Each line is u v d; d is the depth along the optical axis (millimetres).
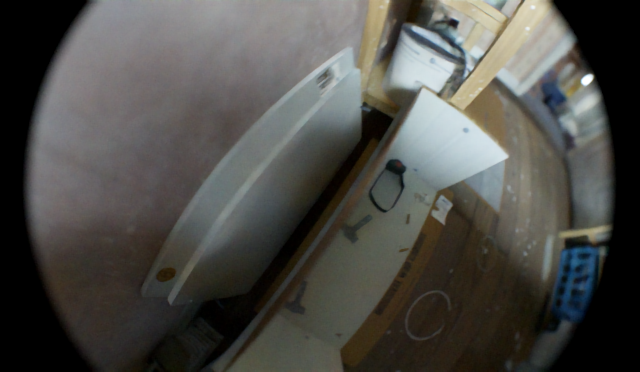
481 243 432
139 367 152
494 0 92
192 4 62
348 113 381
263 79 184
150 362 185
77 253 54
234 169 218
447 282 401
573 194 451
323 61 263
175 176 151
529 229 430
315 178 406
